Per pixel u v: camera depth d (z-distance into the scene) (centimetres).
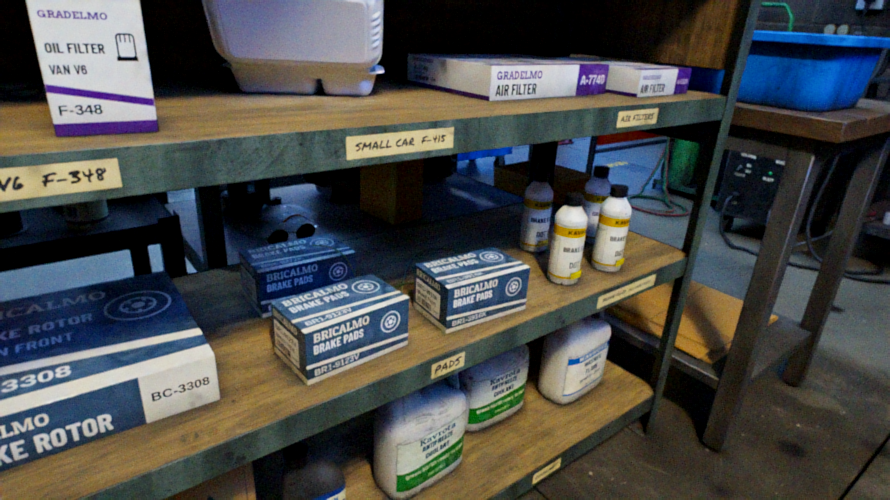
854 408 161.6
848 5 299.5
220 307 94.0
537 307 100.1
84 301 79.8
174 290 84.3
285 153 57.6
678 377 171.2
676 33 121.6
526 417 130.6
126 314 77.2
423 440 102.3
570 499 125.0
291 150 57.9
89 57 49.4
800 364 166.1
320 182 156.3
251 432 66.9
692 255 126.5
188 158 51.8
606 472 133.1
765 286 122.6
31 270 214.0
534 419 130.1
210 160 53.2
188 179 52.5
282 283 91.4
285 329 77.3
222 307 94.1
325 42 74.1
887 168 300.2
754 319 126.0
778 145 114.6
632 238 135.6
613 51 134.8
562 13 142.9
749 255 269.1
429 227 135.1
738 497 128.2
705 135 126.3
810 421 155.0
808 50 109.4
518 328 94.2
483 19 128.4
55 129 50.0
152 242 101.7
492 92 87.7
